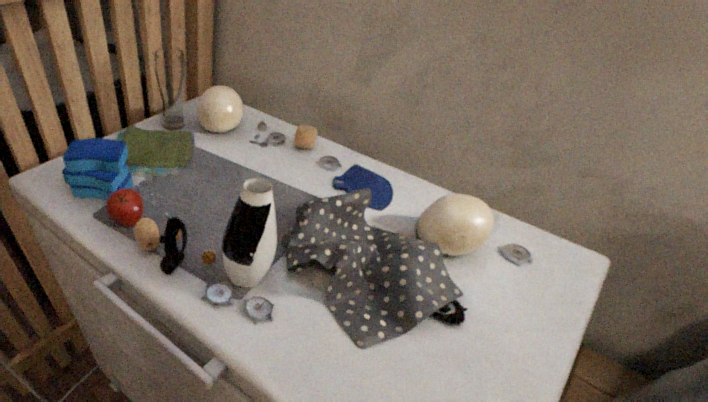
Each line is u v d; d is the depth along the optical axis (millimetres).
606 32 535
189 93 1081
